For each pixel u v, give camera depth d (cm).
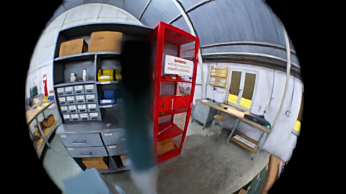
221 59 209.5
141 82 6.2
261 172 19.7
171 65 81.1
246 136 145.6
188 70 93.5
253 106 141.9
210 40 177.0
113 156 87.3
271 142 77.7
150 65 6.2
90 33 58.0
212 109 223.9
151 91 6.8
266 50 67.7
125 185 69.7
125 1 185.6
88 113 69.0
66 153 68.9
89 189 6.0
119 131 72.2
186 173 99.3
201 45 208.3
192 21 172.7
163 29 65.2
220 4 82.3
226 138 175.9
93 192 5.9
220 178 78.1
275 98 84.2
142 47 5.6
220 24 124.3
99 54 60.2
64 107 50.8
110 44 61.6
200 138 185.8
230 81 203.3
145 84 6.4
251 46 95.4
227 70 197.6
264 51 73.2
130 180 79.8
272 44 46.1
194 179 86.9
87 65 70.2
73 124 55.7
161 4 172.4
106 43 59.1
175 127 140.7
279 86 71.2
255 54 95.7
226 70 200.5
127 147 7.9
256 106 134.1
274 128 79.3
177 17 189.9
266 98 108.2
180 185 79.1
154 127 91.4
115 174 82.4
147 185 10.8
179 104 100.4
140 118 7.0
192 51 249.7
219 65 223.2
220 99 233.8
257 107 131.5
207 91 276.3
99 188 7.7
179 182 84.2
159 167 110.6
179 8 148.1
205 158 126.1
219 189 59.4
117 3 193.8
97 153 63.6
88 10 151.3
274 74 78.8
